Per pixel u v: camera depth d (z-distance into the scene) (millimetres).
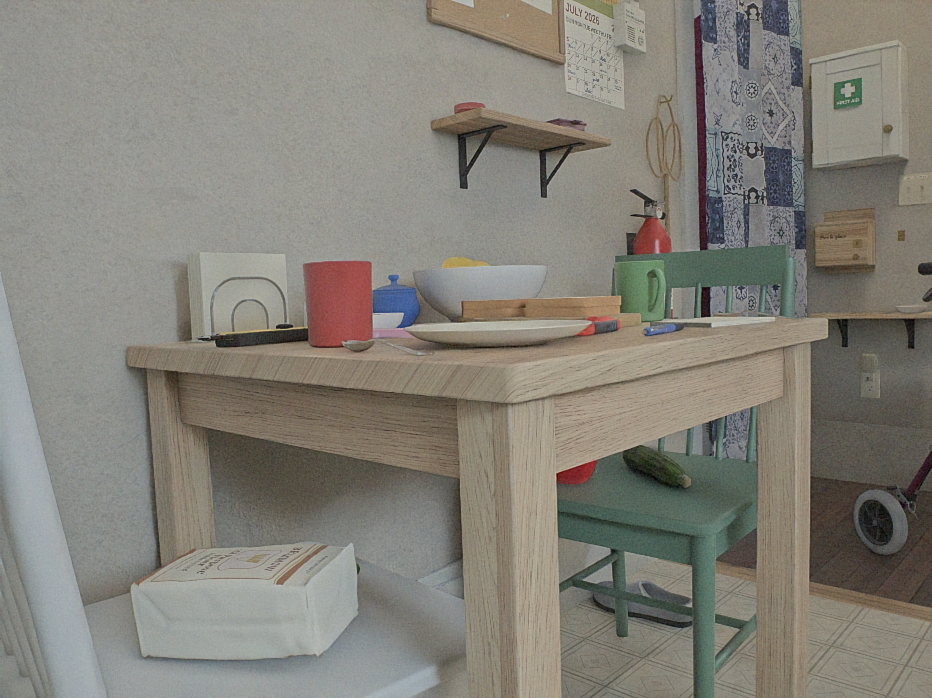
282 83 1240
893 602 1787
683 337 777
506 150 1666
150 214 1083
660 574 2060
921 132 2668
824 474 2991
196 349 901
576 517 1242
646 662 1572
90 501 1030
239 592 680
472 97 1581
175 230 1112
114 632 782
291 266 1263
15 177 950
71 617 479
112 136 1040
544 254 1776
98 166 1027
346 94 1338
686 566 2110
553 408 624
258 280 1106
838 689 1422
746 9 2487
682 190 2257
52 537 471
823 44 2877
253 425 894
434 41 1495
